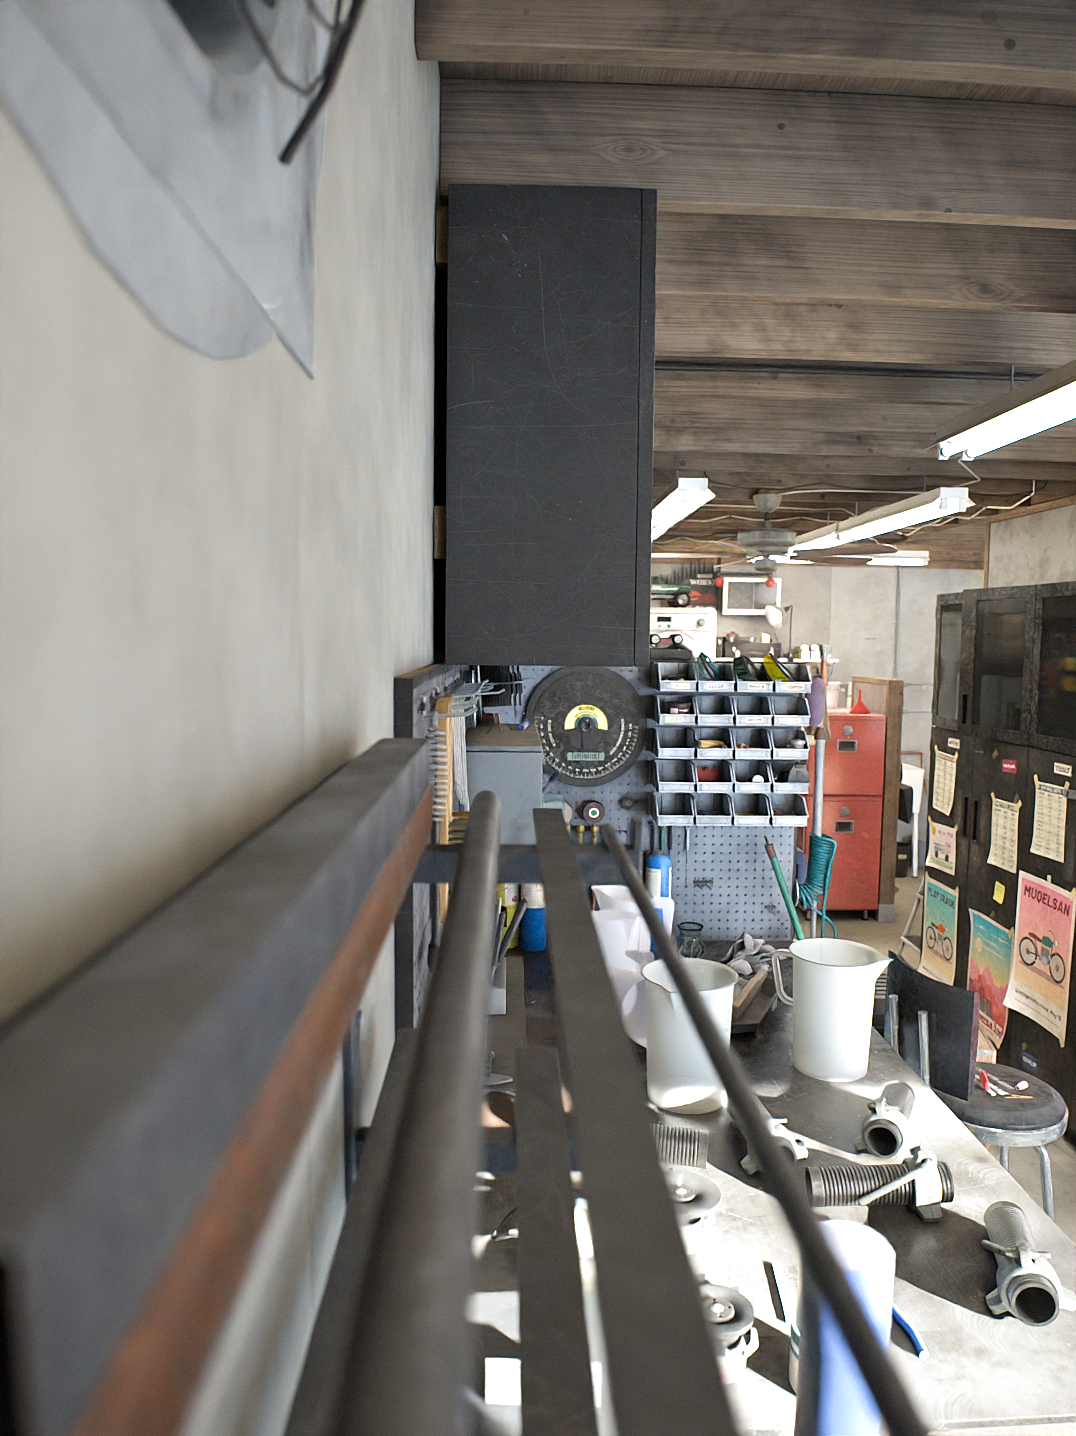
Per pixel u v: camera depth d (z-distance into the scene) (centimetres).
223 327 39.5
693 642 708.2
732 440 356.3
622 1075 33.1
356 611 75.7
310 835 37.3
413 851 61.9
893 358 235.9
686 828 287.7
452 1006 33.9
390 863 50.3
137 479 30.9
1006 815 403.3
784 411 315.9
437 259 145.4
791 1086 195.9
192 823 36.8
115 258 28.5
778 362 274.7
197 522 37.0
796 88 151.4
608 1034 36.6
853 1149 171.1
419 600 127.5
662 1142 164.0
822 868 289.6
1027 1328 124.7
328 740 64.5
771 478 438.2
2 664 22.7
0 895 22.7
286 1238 52.4
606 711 283.3
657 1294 21.8
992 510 523.5
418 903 107.9
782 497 479.4
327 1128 64.6
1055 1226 147.3
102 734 28.5
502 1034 155.3
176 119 33.1
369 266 79.9
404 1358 17.1
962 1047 221.4
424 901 115.6
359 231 74.4
